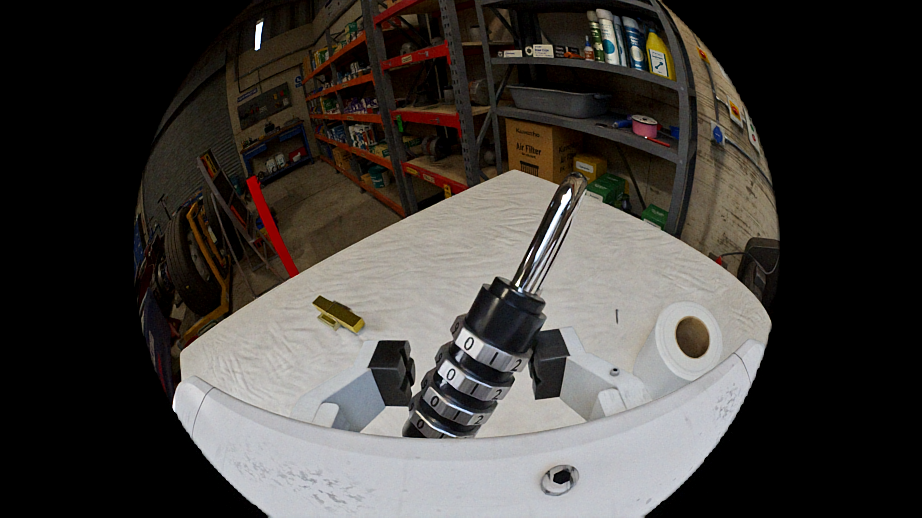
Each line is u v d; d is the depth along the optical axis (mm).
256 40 1891
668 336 311
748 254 583
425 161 1994
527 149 1246
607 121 936
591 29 694
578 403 72
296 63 4122
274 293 673
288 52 3843
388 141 2061
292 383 451
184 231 1455
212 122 3474
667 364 279
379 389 82
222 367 468
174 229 1335
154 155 2072
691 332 330
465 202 901
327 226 2783
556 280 587
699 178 860
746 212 639
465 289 606
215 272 1841
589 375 67
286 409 402
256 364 485
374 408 80
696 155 818
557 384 79
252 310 627
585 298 535
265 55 3507
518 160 1328
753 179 512
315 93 3526
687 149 597
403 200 2362
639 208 1240
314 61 2902
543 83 1253
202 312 1677
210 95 3044
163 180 2854
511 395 406
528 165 1292
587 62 732
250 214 2158
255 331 565
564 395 78
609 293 532
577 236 693
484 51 1052
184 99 2139
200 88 2630
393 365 80
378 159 2401
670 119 856
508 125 1261
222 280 1918
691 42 407
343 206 3095
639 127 757
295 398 423
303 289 672
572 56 839
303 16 3495
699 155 806
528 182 962
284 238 2755
